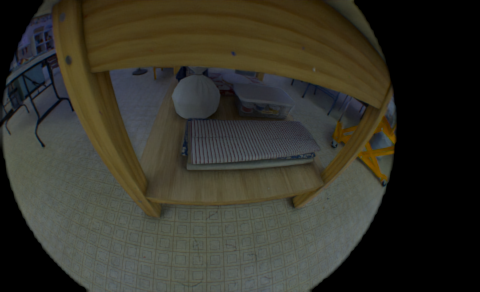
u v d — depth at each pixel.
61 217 0.414
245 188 0.426
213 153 0.438
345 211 0.459
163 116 0.710
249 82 0.980
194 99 0.621
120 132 0.257
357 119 1.394
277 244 0.440
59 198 0.495
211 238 0.496
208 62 0.152
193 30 0.129
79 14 0.094
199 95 0.617
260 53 0.141
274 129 0.537
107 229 0.462
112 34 0.124
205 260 0.414
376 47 0.076
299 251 0.379
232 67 0.155
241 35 0.130
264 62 0.148
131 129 1.020
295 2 0.094
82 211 0.492
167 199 0.391
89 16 0.102
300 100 1.584
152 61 0.150
